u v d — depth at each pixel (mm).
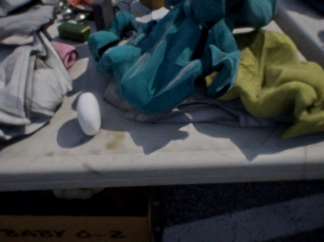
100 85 452
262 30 397
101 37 404
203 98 408
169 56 352
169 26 376
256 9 348
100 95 432
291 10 654
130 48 395
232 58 305
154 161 332
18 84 339
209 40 343
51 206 791
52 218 679
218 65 295
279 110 334
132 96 352
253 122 369
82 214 780
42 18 422
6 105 340
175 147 347
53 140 363
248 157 332
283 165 332
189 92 325
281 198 943
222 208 923
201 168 332
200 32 356
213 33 340
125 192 839
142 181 349
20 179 338
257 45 395
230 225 878
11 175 333
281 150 338
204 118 382
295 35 609
